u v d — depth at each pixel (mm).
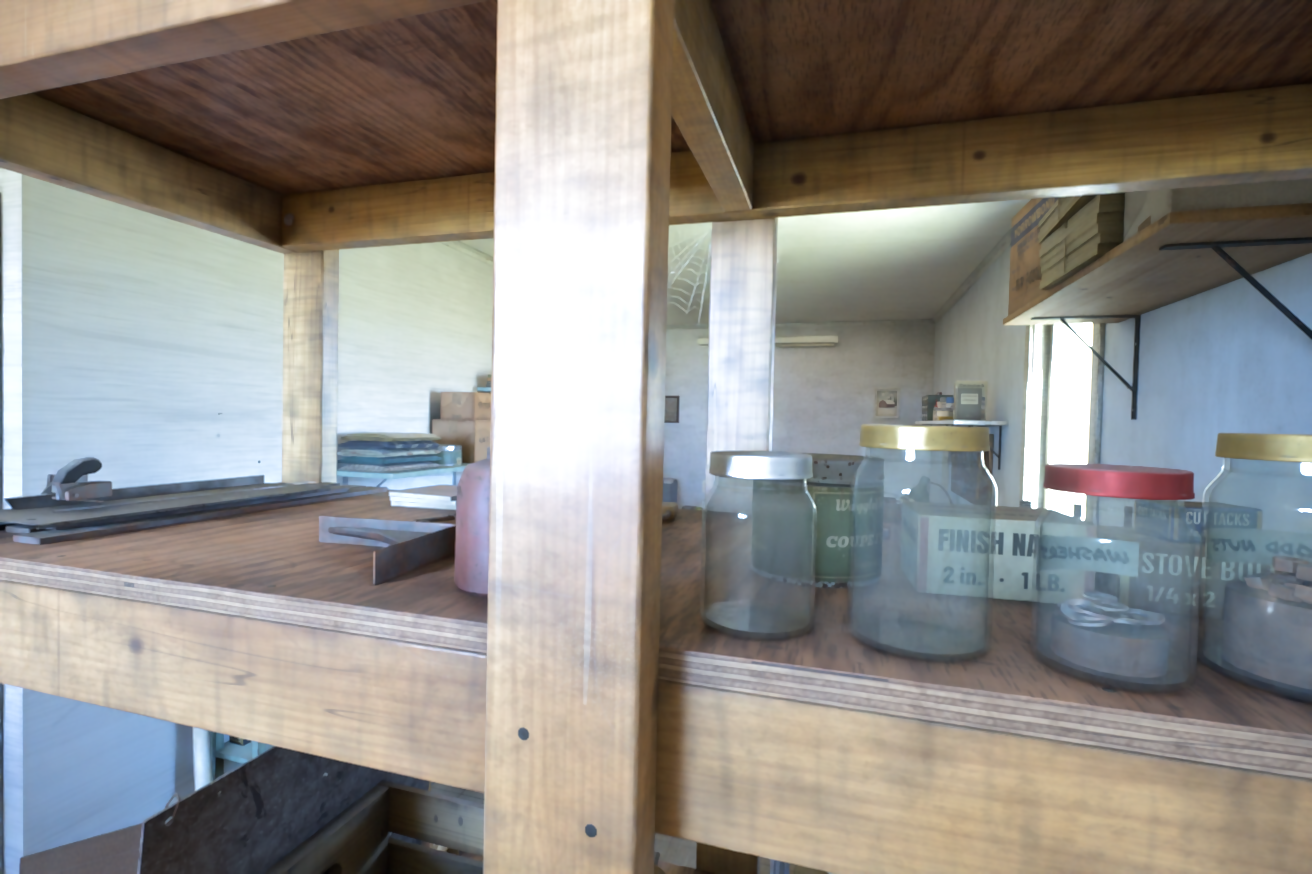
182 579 459
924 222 2580
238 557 531
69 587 488
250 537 615
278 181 981
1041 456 2372
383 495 947
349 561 526
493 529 331
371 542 589
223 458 1927
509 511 328
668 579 491
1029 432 2388
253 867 580
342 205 1001
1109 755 282
